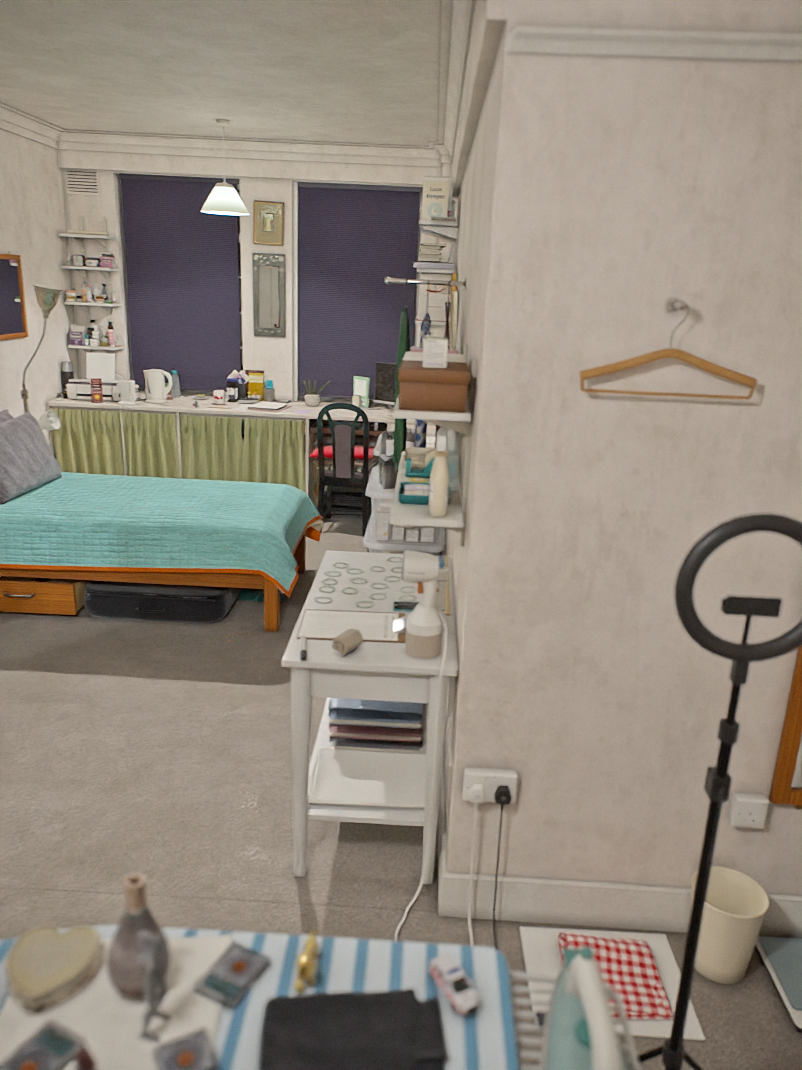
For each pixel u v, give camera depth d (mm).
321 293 6371
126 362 6575
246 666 3919
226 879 2539
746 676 1403
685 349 1945
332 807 2543
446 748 2875
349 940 1200
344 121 5103
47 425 5312
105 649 4033
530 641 2180
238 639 4205
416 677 2356
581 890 2388
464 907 2417
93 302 6223
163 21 3261
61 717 3409
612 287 1910
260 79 4126
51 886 2484
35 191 5752
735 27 1750
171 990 1104
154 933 1078
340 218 6206
